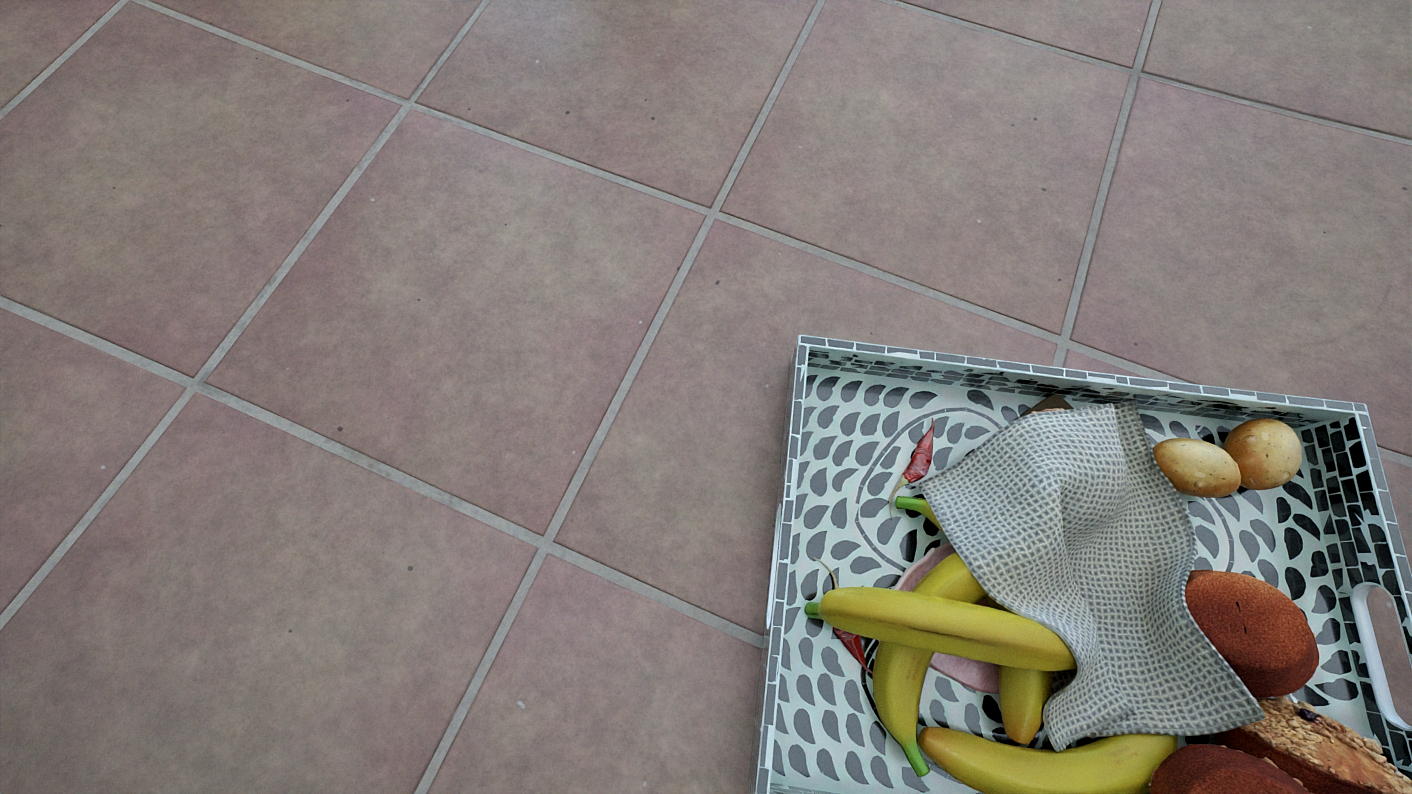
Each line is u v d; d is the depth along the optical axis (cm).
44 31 68.6
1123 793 41.3
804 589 49.0
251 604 49.1
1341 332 57.6
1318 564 49.9
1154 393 50.9
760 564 50.4
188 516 51.4
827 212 61.8
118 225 60.7
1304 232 61.2
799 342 51.4
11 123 64.5
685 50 68.9
